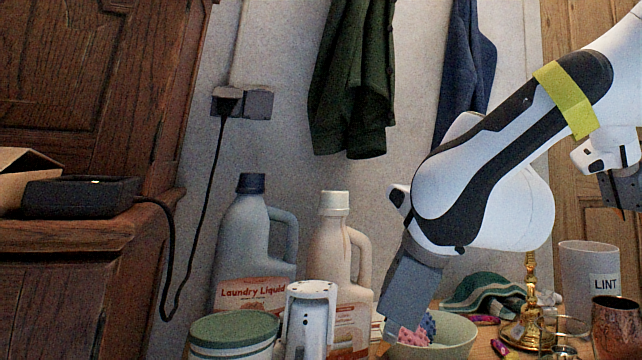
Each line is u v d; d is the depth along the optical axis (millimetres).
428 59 1236
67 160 590
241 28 1033
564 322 904
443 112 1158
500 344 745
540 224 449
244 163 966
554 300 912
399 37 1219
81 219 459
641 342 700
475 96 1145
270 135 1006
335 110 910
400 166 1109
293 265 836
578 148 833
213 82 990
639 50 381
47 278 426
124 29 669
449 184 403
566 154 1332
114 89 637
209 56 1003
